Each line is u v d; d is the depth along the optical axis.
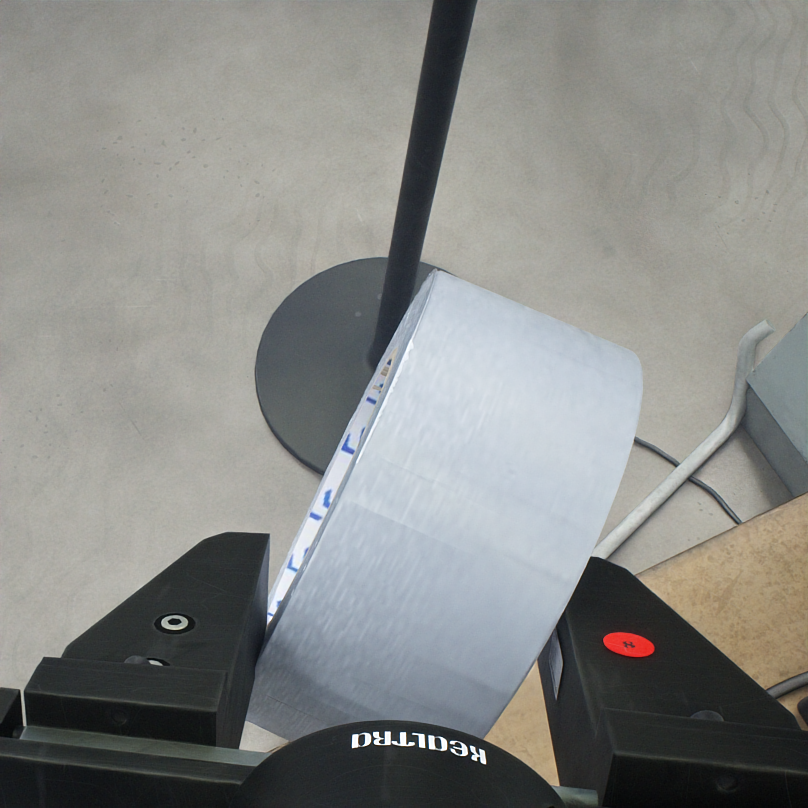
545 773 0.538
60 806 0.192
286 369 1.455
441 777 0.156
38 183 1.606
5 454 1.497
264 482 1.439
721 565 0.554
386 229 1.515
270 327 1.482
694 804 0.175
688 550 0.559
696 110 1.503
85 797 0.189
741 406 1.350
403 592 0.231
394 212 1.520
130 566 1.432
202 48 1.633
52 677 0.199
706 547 0.557
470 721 0.238
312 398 1.434
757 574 0.550
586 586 0.235
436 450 0.228
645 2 1.558
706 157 1.483
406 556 0.229
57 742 0.194
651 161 1.491
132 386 1.500
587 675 0.205
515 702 0.549
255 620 0.244
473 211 1.505
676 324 1.425
